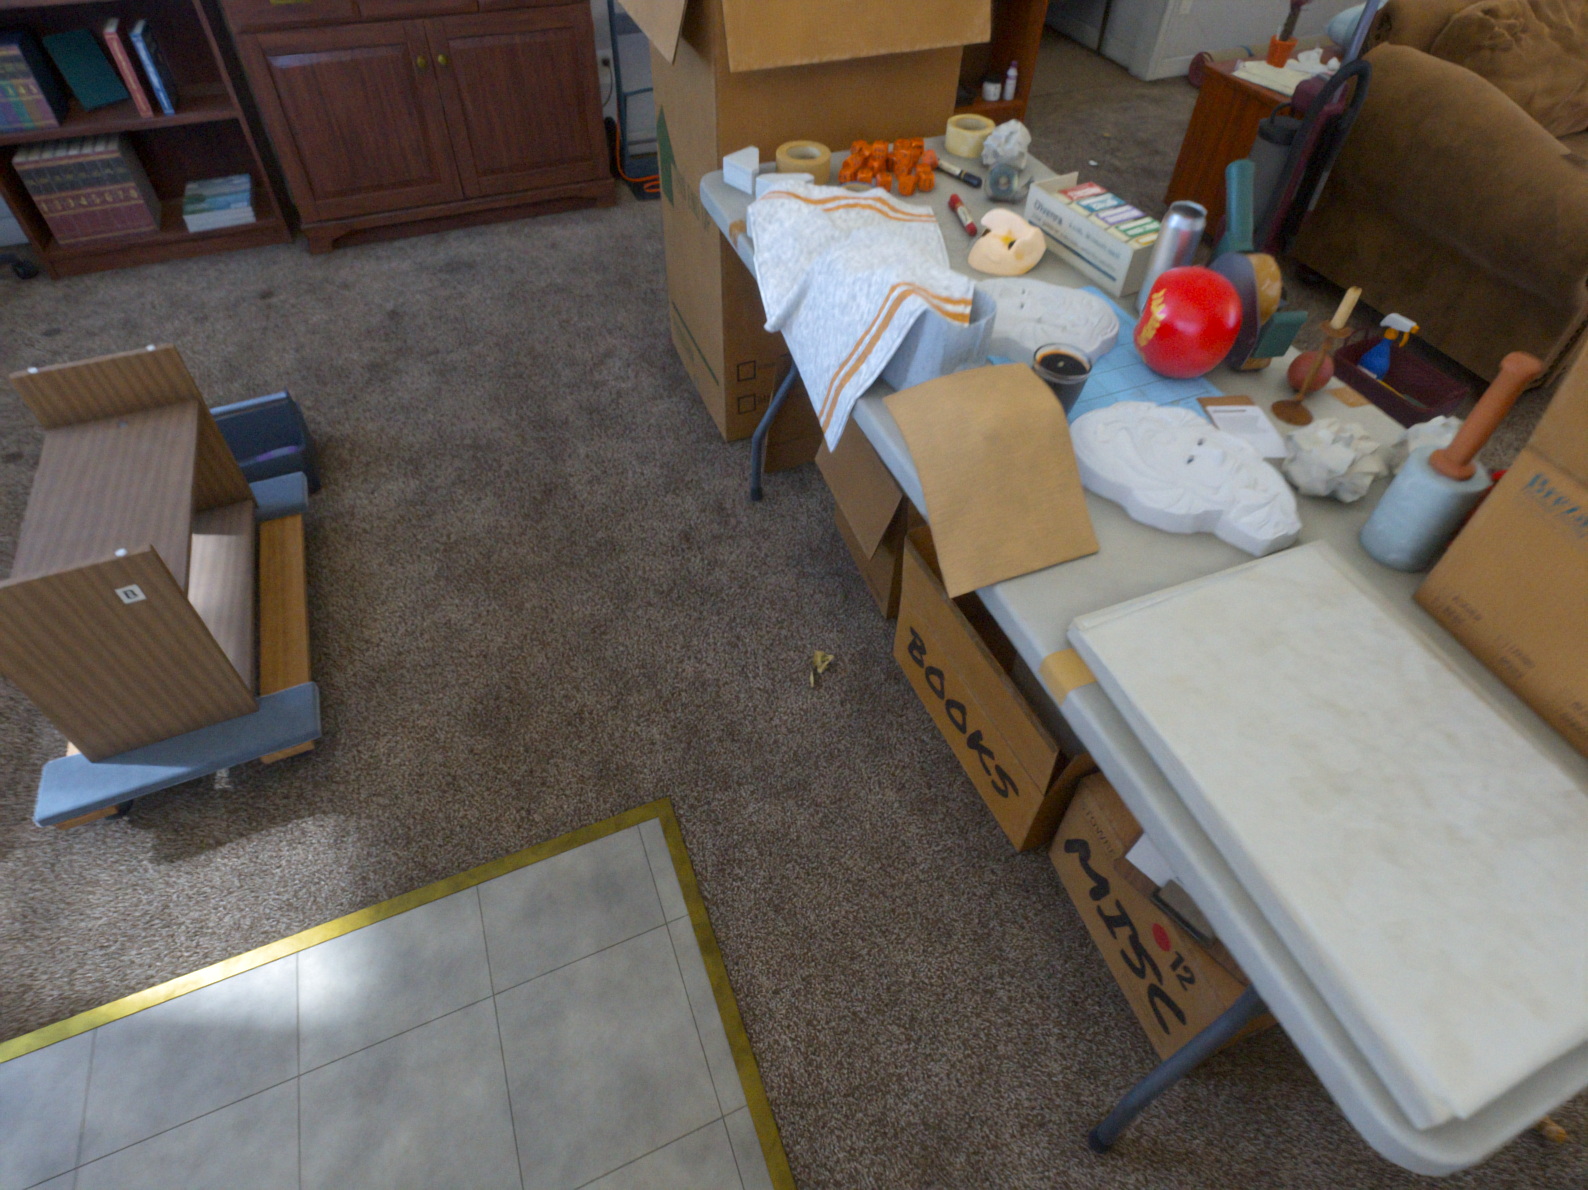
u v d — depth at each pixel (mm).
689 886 1549
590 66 2985
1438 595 1006
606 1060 1360
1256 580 1006
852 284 1290
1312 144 2461
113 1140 1272
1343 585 1005
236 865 1561
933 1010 1424
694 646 1921
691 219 2164
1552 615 893
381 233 3093
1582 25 2570
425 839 1603
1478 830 800
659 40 1768
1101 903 1452
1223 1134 1318
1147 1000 1380
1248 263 1295
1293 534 1080
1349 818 805
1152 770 873
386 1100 1315
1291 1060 1389
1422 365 2531
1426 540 1033
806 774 1711
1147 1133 1315
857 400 1288
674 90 2033
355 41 2678
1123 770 881
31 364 2568
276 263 2993
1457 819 807
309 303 2824
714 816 1646
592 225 3241
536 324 2778
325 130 2798
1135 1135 1317
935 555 1753
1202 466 1116
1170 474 1117
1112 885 1407
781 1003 1431
